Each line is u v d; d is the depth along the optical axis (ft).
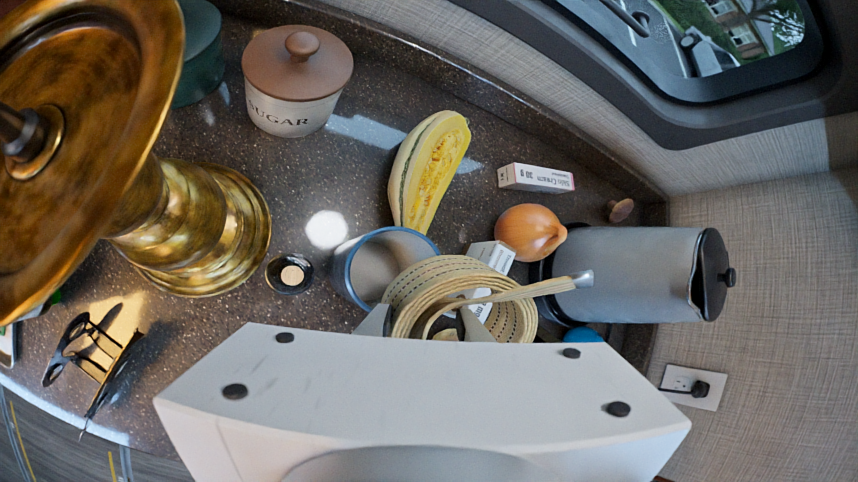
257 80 0.706
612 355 0.303
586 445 0.174
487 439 0.184
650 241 1.003
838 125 0.502
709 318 0.833
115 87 0.184
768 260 1.095
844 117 0.439
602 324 1.621
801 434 0.535
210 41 0.679
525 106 1.271
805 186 0.923
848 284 0.602
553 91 1.196
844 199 0.670
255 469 0.183
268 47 0.713
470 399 0.232
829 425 0.399
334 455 0.168
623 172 1.576
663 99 1.094
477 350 0.318
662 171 1.525
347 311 1.066
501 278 0.629
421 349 0.315
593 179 1.676
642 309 1.002
